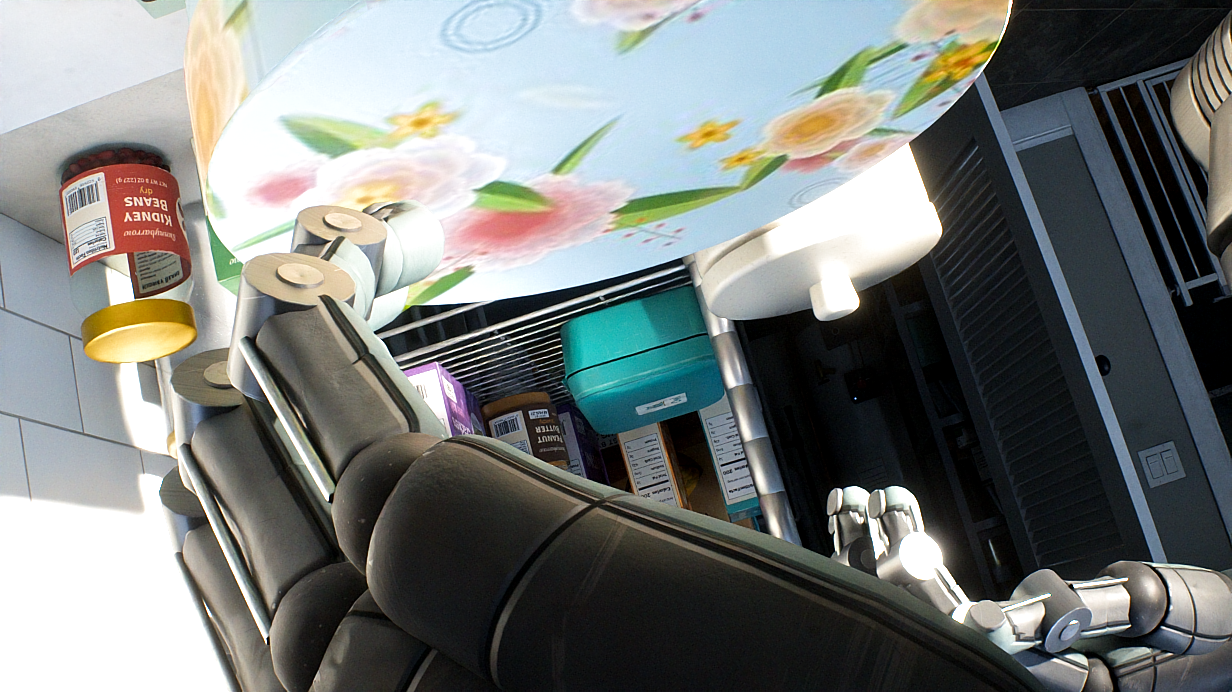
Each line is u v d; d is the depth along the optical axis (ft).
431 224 0.675
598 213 1.748
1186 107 2.158
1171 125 14.444
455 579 0.410
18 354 2.538
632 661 0.387
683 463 5.447
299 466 0.550
